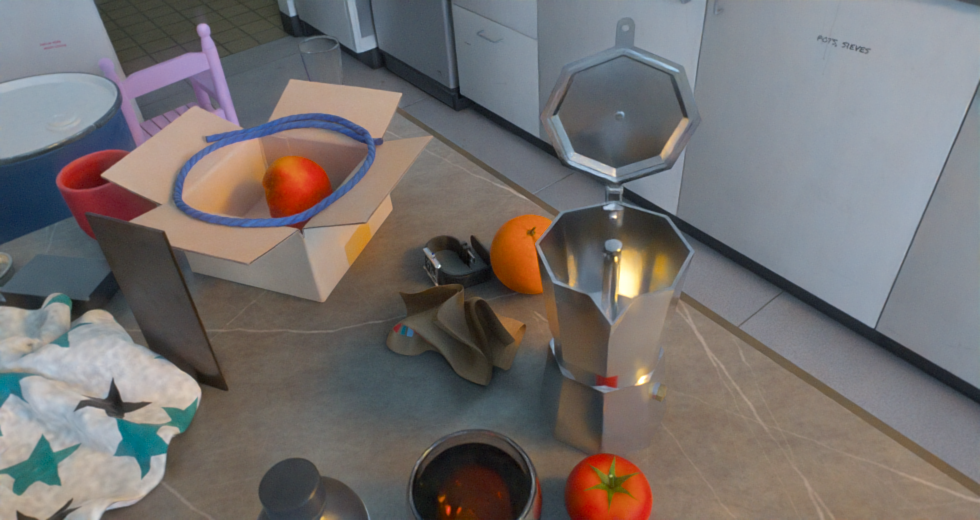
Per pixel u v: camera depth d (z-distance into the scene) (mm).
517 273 634
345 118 768
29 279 694
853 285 1657
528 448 540
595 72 450
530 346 620
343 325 654
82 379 584
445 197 801
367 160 680
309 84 806
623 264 520
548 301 482
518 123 2474
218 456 551
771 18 1522
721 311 1879
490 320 611
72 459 547
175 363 605
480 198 796
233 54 3352
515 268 633
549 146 2508
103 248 537
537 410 567
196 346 574
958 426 1566
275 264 667
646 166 482
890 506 487
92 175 765
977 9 1207
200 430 571
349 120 765
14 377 561
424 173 841
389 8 2820
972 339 1480
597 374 483
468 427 558
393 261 720
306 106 788
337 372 610
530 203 783
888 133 1428
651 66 439
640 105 459
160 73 1896
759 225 1805
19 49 2016
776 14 1509
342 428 565
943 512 482
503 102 2491
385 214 773
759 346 613
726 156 1791
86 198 706
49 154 1361
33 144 1386
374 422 567
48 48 2060
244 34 3532
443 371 604
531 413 565
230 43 3455
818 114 1534
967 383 1612
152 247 510
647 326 448
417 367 609
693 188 1934
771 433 538
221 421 577
